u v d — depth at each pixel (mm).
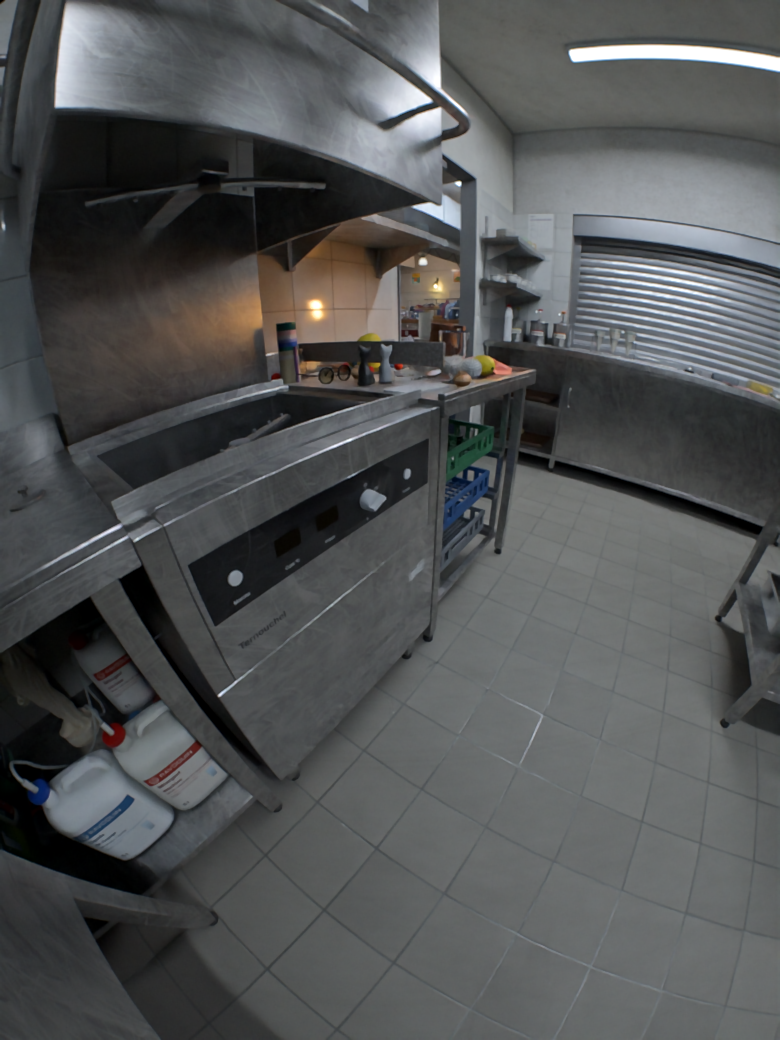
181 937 436
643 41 514
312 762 890
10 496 433
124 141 435
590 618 1337
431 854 674
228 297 835
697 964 304
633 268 1981
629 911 473
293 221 715
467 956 456
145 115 152
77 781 409
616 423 2116
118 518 351
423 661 1208
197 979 360
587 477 2545
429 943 488
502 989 381
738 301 1607
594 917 484
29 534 318
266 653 556
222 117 202
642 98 945
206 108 185
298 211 691
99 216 467
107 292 572
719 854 514
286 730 665
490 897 571
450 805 783
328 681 744
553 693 1062
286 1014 331
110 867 435
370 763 894
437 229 7427
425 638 1281
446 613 1404
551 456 2518
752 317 1585
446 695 1087
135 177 514
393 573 833
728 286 1604
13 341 477
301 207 681
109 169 453
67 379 578
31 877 161
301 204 676
